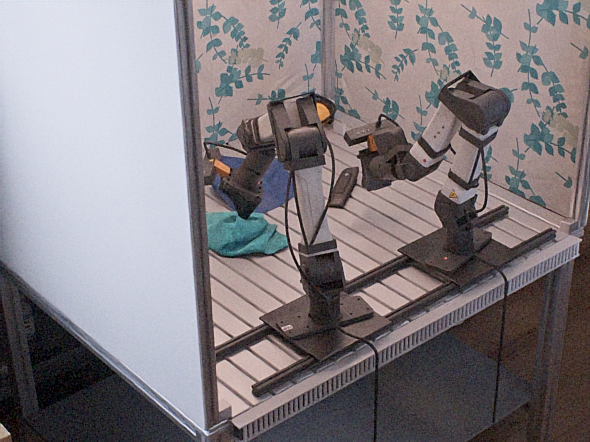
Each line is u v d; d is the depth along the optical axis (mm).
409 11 2985
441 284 2575
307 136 2314
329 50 3257
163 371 2214
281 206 2892
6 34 2224
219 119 3131
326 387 2309
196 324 2040
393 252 2695
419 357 3215
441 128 2501
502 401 3050
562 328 2928
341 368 2328
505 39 2765
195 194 1915
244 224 2675
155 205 2001
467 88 2462
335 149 3138
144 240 2080
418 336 2450
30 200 2423
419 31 2983
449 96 2418
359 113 3289
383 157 2649
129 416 3018
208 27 2981
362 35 3160
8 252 2630
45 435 2959
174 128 1858
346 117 3306
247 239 2682
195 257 1971
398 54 3075
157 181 1964
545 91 2726
